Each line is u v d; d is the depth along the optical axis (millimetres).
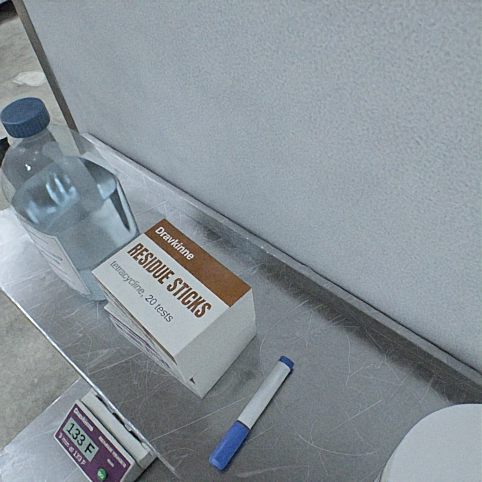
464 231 365
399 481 304
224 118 494
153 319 440
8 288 635
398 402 484
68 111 791
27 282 638
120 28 520
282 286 591
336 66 349
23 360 2141
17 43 4262
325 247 518
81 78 676
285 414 489
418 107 323
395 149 361
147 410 507
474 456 309
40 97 3595
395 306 496
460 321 437
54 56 693
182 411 502
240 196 576
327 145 412
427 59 295
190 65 475
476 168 321
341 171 421
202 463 466
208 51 441
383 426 470
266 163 493
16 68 3948
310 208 490
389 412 478
